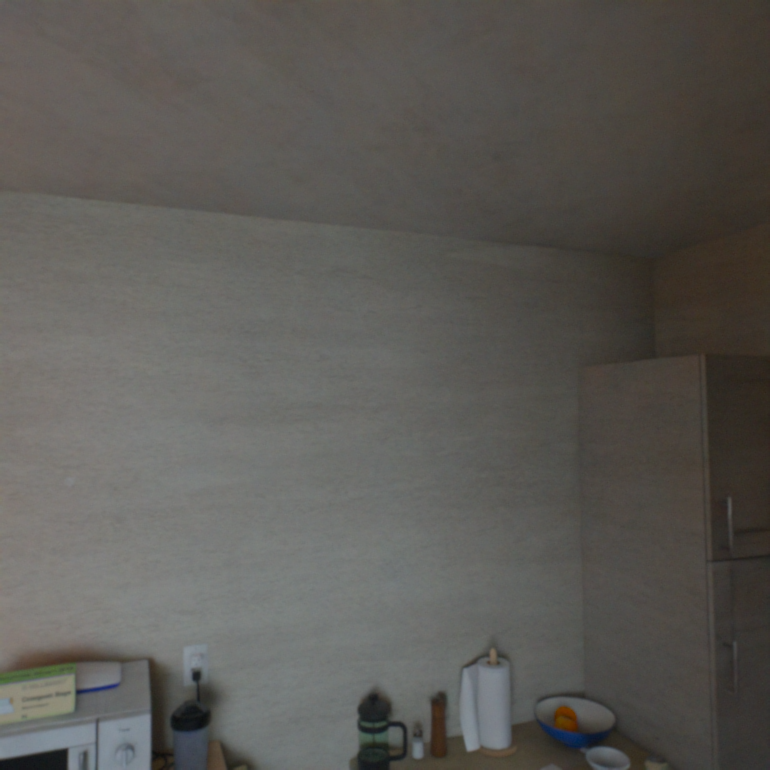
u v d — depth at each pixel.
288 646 1.989
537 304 2.382
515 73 1.186
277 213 1.989
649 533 2.068
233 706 1.921
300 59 1.134
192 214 1.951
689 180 1.734
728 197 1.872
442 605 2.182
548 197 1.861
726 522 1.873
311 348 2.063
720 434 1.882
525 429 2.336
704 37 1.077
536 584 2.319
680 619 1.947
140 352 1.878
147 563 1.855
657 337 2.565
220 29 1.045
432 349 2.218
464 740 2.133
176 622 1.875
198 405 1.929
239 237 1.998
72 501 1.794
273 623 1.976
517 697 2.268
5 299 1.760
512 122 1.384
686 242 2.358
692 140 1.481
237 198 1.851
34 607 1.747
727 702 1.840
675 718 1.960
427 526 2.177
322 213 1.993
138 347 1.876
